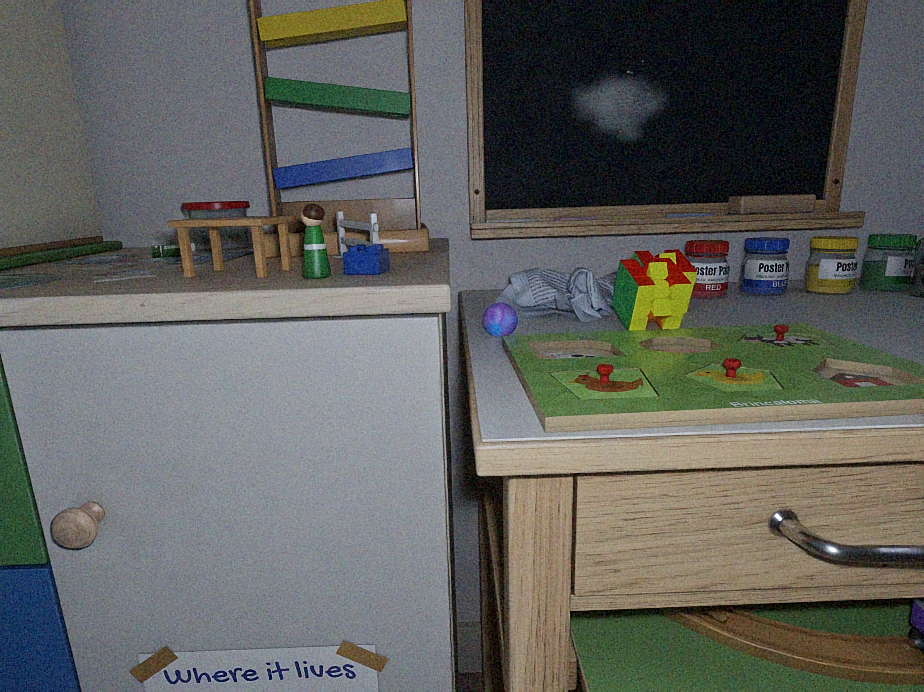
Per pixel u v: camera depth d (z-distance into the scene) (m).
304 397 0.458
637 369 0.448
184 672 0.521
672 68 0.828
